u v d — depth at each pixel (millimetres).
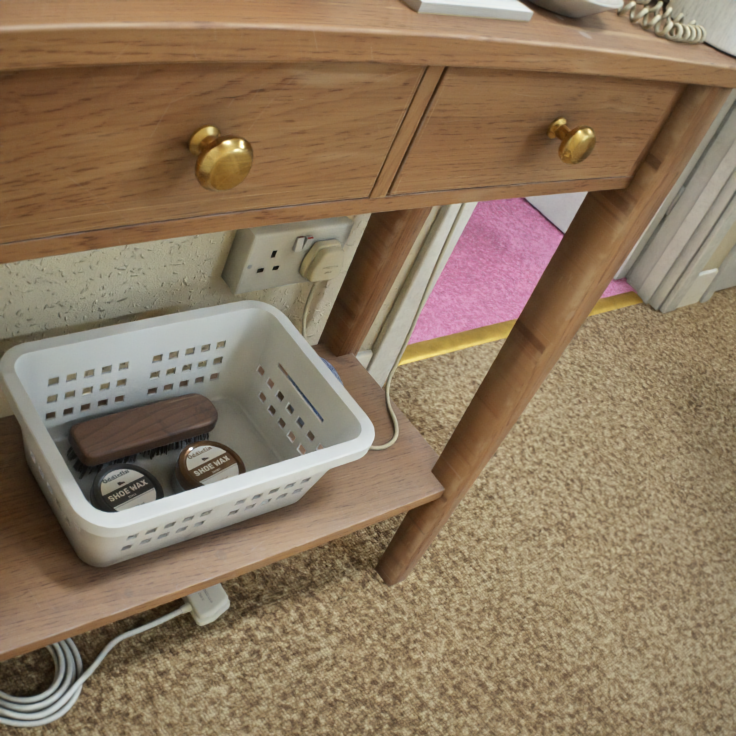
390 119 601
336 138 584
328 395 1023
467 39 528
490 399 1066
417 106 609
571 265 946
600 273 940
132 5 401
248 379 1105
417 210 1119
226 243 1086
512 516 1460
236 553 968
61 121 447
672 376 1935
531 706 1209
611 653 1326
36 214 480
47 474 814
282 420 1132
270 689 1093
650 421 1786
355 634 1196
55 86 429
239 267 1088
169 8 412
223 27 420
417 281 1372
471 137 668
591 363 1852
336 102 560
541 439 1623
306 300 1185
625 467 1654
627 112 772
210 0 434
